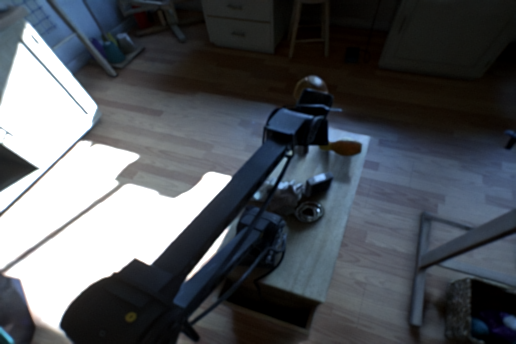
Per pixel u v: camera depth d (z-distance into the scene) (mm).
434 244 1296
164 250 318
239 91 1995
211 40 2270
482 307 1135
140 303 260
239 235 566
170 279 286
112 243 1376
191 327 318
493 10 1537
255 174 412
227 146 1703
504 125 1691
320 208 820
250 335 1121
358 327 1119
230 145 1706
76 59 2215
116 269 1300
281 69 2120
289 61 2174
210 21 2120
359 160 920
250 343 1105
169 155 1684
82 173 1637
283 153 477
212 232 338
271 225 614
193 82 2081
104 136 1804
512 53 2090
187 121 1845
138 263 298
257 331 1128
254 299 883
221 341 1114
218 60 2229
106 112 1937
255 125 1793
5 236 1427
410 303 1160
